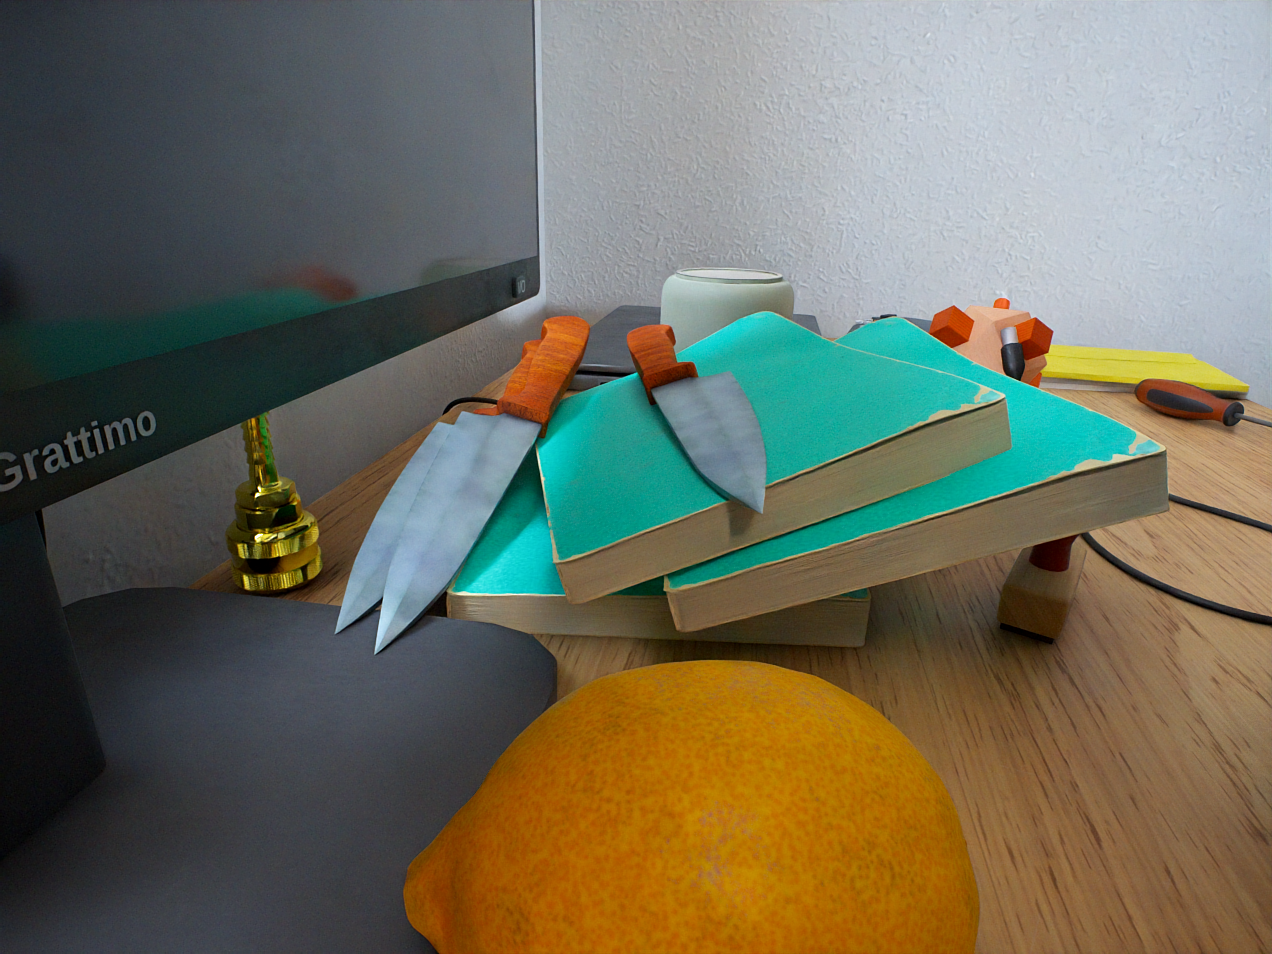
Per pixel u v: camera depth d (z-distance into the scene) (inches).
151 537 13.52
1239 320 32.22
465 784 7.30
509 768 5.03
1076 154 31.03
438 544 10.99
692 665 5.51
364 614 10.03
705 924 4.03
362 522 14.07
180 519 14.17
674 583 9.11
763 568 8.87
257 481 11.23
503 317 30.96
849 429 9.78
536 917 4.26
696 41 31.80
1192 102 29.77
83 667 8.86
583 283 36.17
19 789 6.47
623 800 4.39
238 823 6.78
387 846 6.59
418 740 7.86
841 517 9.34
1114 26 29.32
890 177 32.43
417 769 7.47
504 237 12.38
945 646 10.71
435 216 9.76
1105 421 9.45
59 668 6.75
